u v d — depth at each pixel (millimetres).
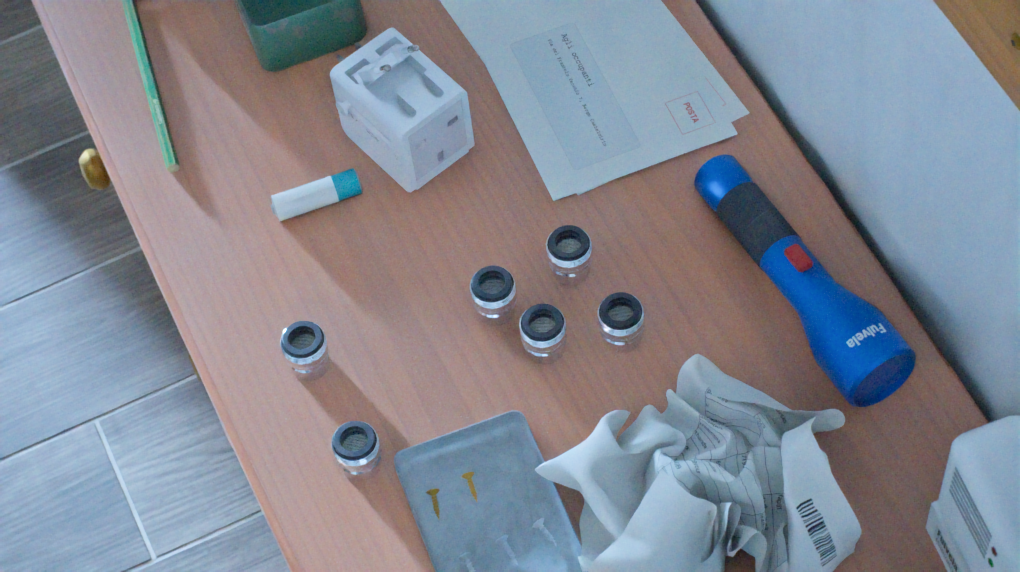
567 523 1017
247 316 1104
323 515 1037
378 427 1062
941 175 994
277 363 1087
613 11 1195
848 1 1013
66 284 2151
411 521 1032
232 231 1135
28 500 2016
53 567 1974
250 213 1140
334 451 1028
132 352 2099
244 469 1059
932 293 1066
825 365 1035
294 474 1051
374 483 1045
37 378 2091
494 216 1127
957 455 923
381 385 1075
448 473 1044
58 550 1984
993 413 1054
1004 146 914
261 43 1167
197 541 1980
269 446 1061
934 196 1012
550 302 1094
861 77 1037
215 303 1110
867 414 1044
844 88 1064
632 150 1141
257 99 1183
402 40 1124
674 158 1138
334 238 1127
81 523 1998
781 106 1167
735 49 1200
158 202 1149
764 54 1155
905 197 1046
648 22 1188
